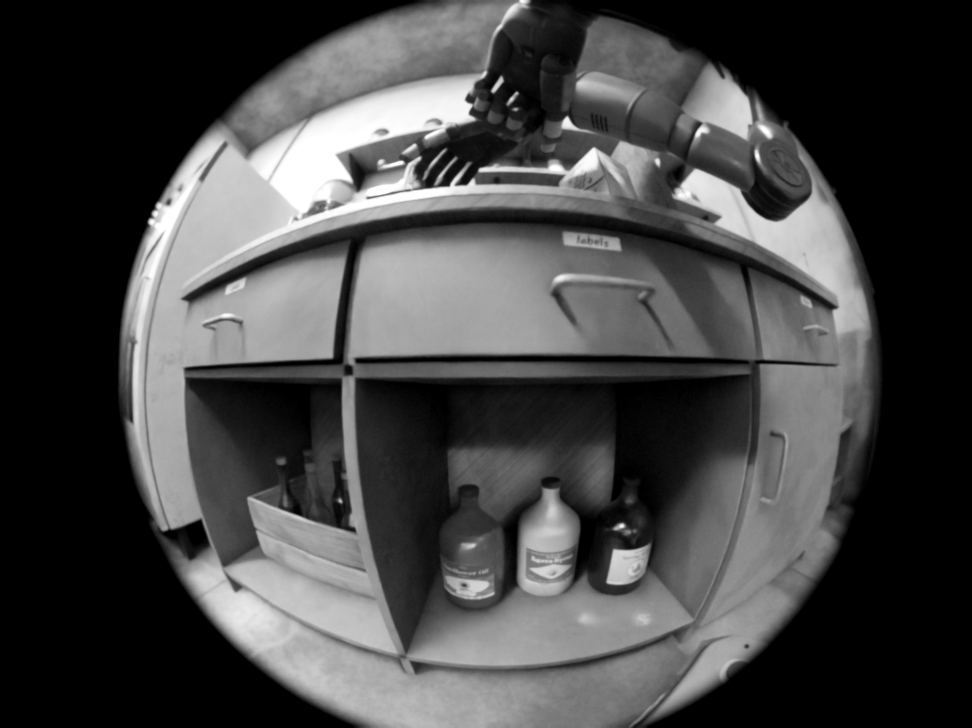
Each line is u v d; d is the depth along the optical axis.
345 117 0.951
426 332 0.258
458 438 0.806
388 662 0.254
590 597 0.412
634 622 0.300
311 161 0.918
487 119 0.230
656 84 0.809
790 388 0.253
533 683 0.232
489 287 0.261
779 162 0.112
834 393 0.252
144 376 0.198
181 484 0.287
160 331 0.254
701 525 0.338
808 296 0.267
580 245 0.264
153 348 0.231
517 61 0.155
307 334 0.258
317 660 0.186
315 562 0.381
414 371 0.273
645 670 0.202
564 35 0.088
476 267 0.262
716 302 0.262
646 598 0.362
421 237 0.265
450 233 0.265
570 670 0.256
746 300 0.263
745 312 0.262
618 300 0.261
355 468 0.266
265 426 0.565
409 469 0.444
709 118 0.746
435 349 0.257
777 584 0.228
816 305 0.267
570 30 0.079
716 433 0.348
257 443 0.520
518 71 0.175
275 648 0.154
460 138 0.322
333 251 0.265
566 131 0.712
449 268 0.262
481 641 0.302
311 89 0.701
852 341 0.330
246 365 0.373
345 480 0.469
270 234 0.245
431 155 0.352
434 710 0.150
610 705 0.139
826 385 0.253
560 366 0.274
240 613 0.183
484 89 0.193
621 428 0.764
